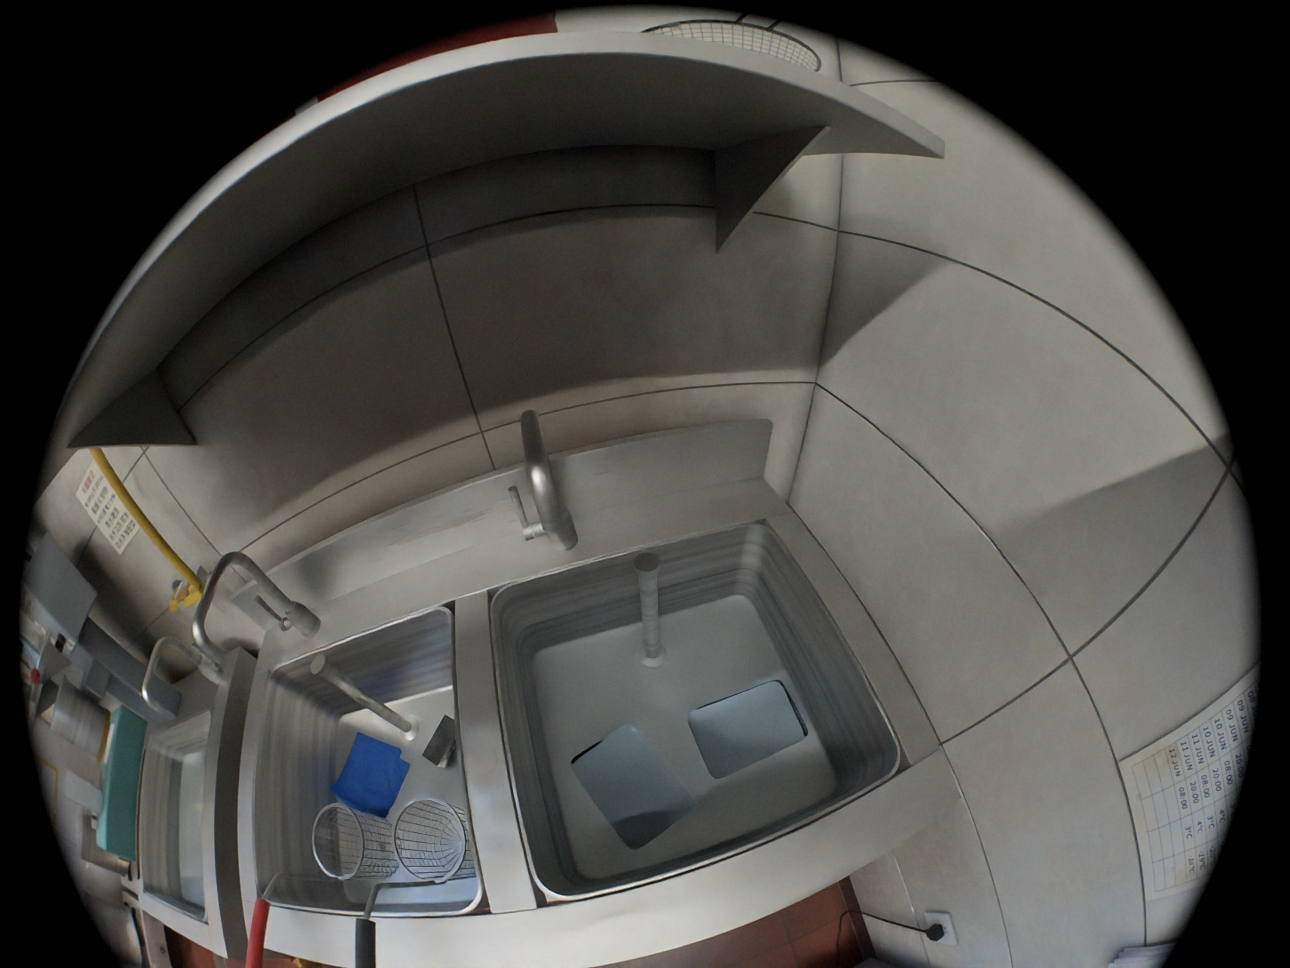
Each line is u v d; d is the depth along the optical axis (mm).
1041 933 200
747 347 479
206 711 466
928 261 214
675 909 317
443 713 694
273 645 528
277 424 321
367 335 300
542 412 496
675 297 393
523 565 576
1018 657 318
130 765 335
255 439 315
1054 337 128
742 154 174
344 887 481
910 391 367
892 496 487
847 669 474
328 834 513
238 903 296
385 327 304
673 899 324
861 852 327
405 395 394
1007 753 342
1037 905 230
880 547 553
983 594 363
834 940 812
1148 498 96
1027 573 284
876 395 432
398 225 197
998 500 299
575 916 316
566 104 78
